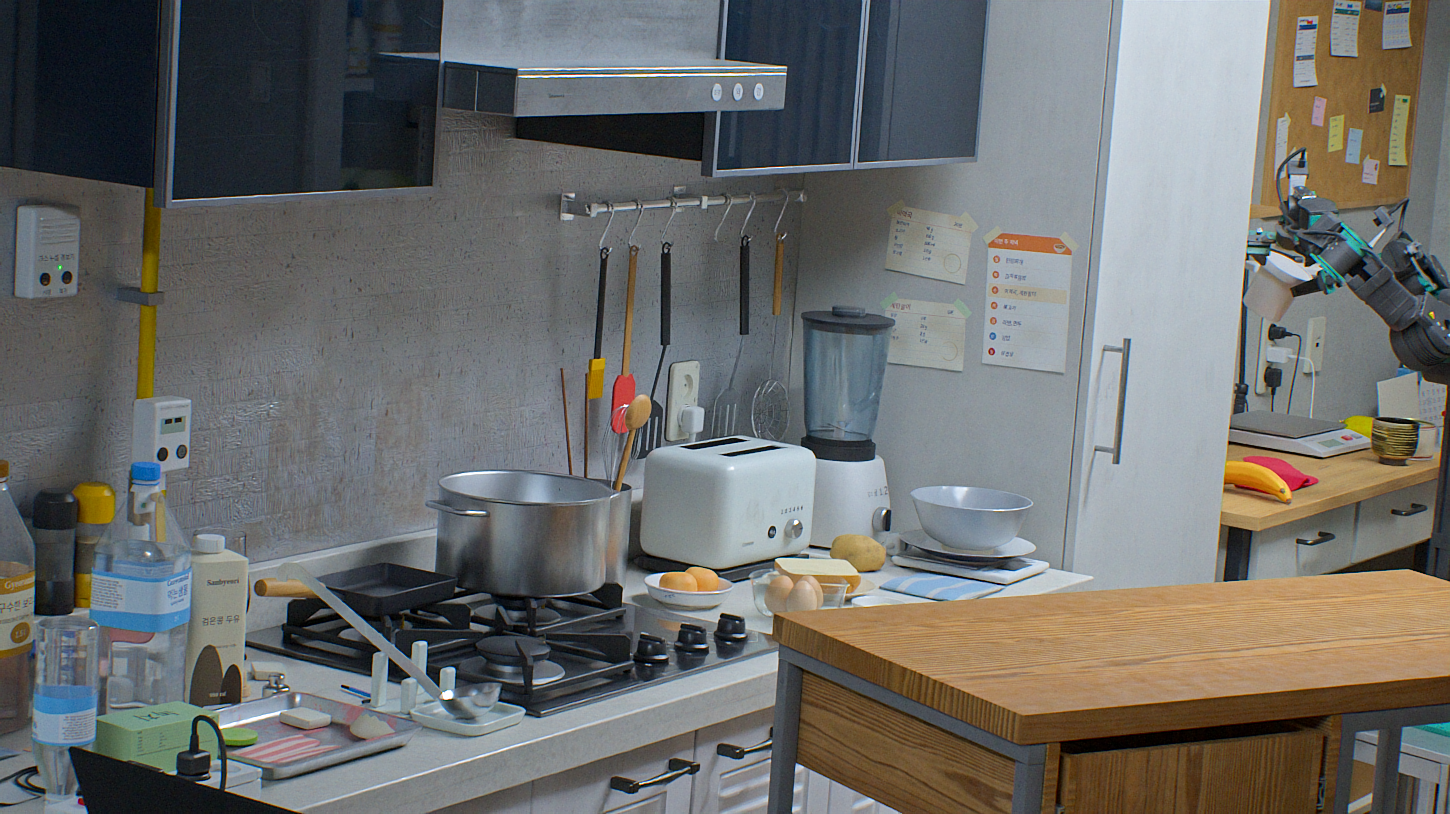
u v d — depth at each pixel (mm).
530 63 3982
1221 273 5375
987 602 4038
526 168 4649
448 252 4527
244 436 4224
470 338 4597
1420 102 7474
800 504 4882
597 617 4410
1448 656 3911
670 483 4776
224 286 4150
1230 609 4096
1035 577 4986
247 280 4185
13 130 3663
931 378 5182
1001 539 4948
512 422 4710
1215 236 5335
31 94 3642
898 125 4835
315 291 4301
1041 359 5067
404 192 3884
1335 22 6971
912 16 4823
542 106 3905
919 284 5179
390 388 4463
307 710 3831
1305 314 7093
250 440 4235
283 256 4237
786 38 4543
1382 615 4123
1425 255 5841
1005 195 5078
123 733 3463
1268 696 3665
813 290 5292
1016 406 5100
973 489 5086
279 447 4286
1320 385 7221
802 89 4597
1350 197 7181
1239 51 5309
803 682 3911
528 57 4058
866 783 3802
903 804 3738
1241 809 3668
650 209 4845
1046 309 5054
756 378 5246
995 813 3588
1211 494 5471
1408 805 6064
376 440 4454
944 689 3601
